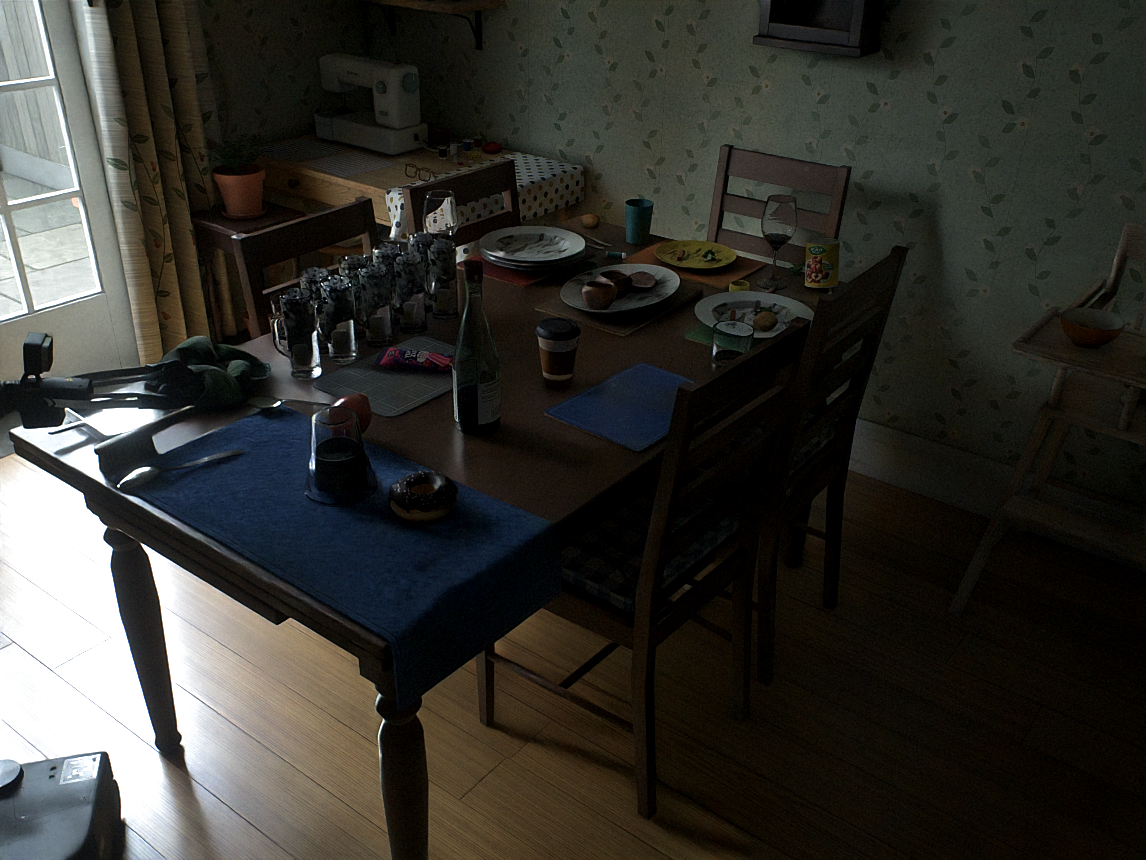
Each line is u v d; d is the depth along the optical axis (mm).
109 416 1871
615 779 2152
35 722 2264
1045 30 2498
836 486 2496
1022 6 2509
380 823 2046
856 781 2163
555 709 2321
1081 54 2472
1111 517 2815
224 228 3185
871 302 2420
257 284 2219
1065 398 2439
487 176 2703
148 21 3007
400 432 1844
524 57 3431
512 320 2288
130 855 1976
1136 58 2411
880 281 2148
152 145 3106
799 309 2300
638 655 1904
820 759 2212
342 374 2032
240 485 1674
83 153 3362
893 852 2014
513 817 2064
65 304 3470
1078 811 2113
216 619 2566
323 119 3594
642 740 1985
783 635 2555
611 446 1817
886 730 2289
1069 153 2564
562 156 3486
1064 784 2172
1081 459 2822
